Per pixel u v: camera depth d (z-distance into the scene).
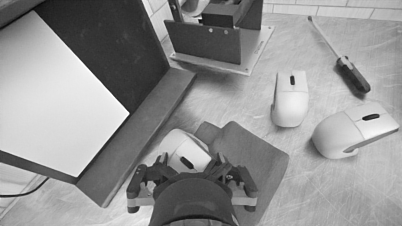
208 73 0.564
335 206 0.313
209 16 0.458
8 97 0.272
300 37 0.569
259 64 0.540
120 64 0.419
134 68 0.457
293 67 0.507
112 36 0.382
